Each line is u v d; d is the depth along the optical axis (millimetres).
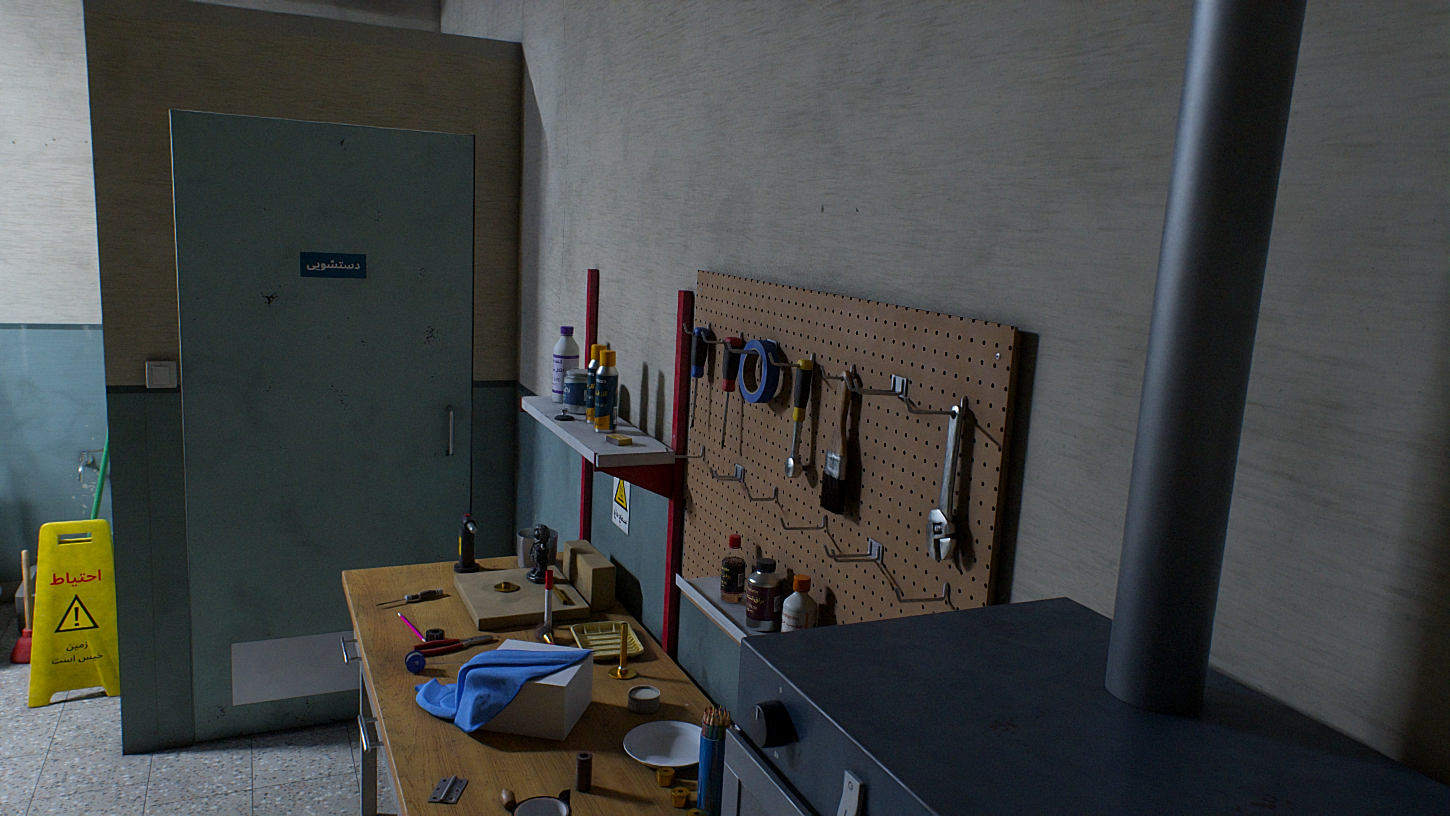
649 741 1997
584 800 1789
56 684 3778
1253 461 1013
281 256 3378
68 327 4557
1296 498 973
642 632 2508
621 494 2720
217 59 3206
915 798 748
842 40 1676
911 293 1519
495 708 1962
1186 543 873
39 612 3773
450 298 3618
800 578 1710
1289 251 973
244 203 3308
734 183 2055
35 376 4542
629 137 2601
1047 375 1266
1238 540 1030
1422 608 874
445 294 3609
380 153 3442
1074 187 1219
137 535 3358
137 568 3376
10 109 4337
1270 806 762
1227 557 1042
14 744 3504
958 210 1415
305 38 3291
